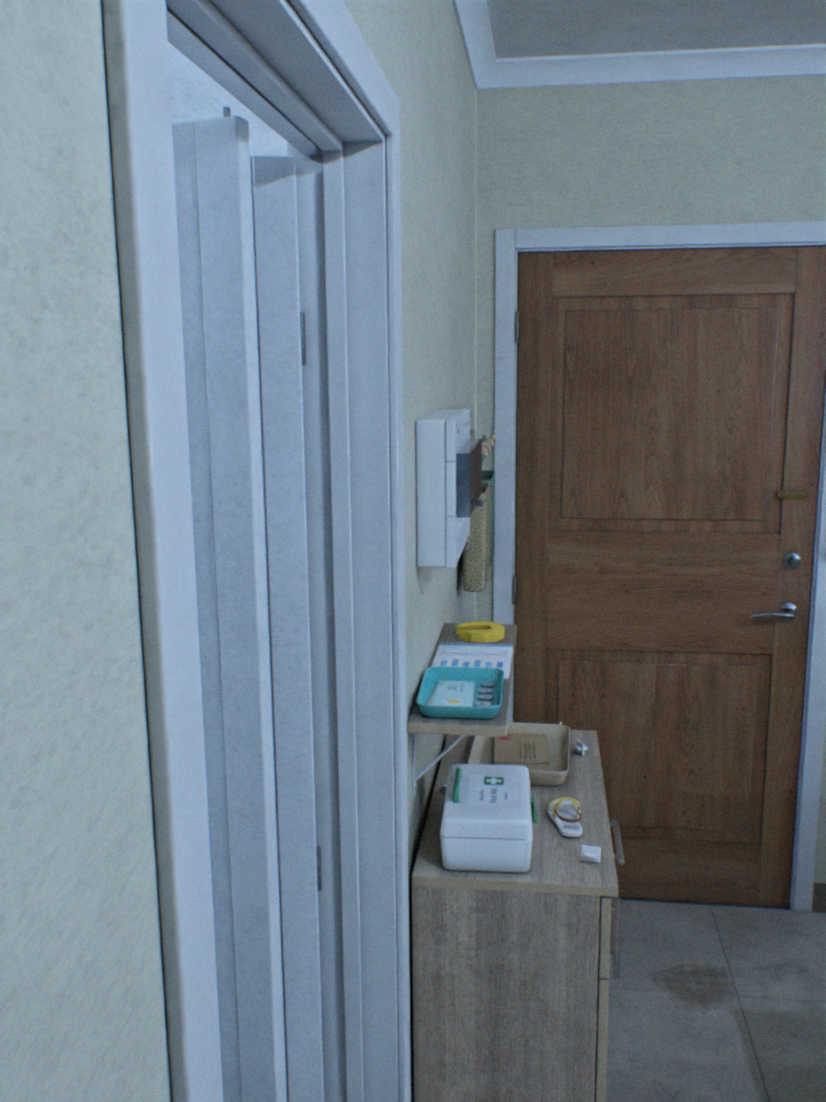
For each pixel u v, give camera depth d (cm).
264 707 120.3
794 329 291.5
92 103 46.6
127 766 51.7
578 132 288.4
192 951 58.4
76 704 45.9
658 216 290.0
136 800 52.9
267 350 132.5
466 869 163.0
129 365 50.4
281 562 138.1
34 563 41.9
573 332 299.6
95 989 48.3
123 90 47.8
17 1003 41.1
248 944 126.8
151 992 55.4
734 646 311.4
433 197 187.5
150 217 50.6
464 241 260.4
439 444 165.3
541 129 289.5
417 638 173.3
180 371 55.1
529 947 162.1
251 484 114.5
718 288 291.9
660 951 303.2
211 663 121.3
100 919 48.8
